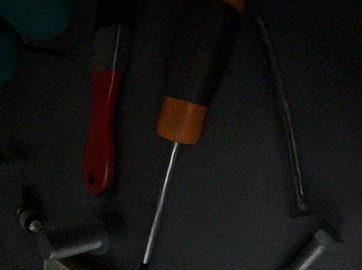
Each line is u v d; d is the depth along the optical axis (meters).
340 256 0.151
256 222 0.174
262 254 0.177
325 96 0.133
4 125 0.302
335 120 0.134
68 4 0.063
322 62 0.127
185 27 0.133
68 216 0.268
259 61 0.146
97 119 0.204
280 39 0.135
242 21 0.142
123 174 0.220
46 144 0.264
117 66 0.185
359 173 0.135
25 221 0.274
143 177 0.211
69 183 0.257
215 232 0.190
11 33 0.068
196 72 0.142
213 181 0.182
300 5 0.122
